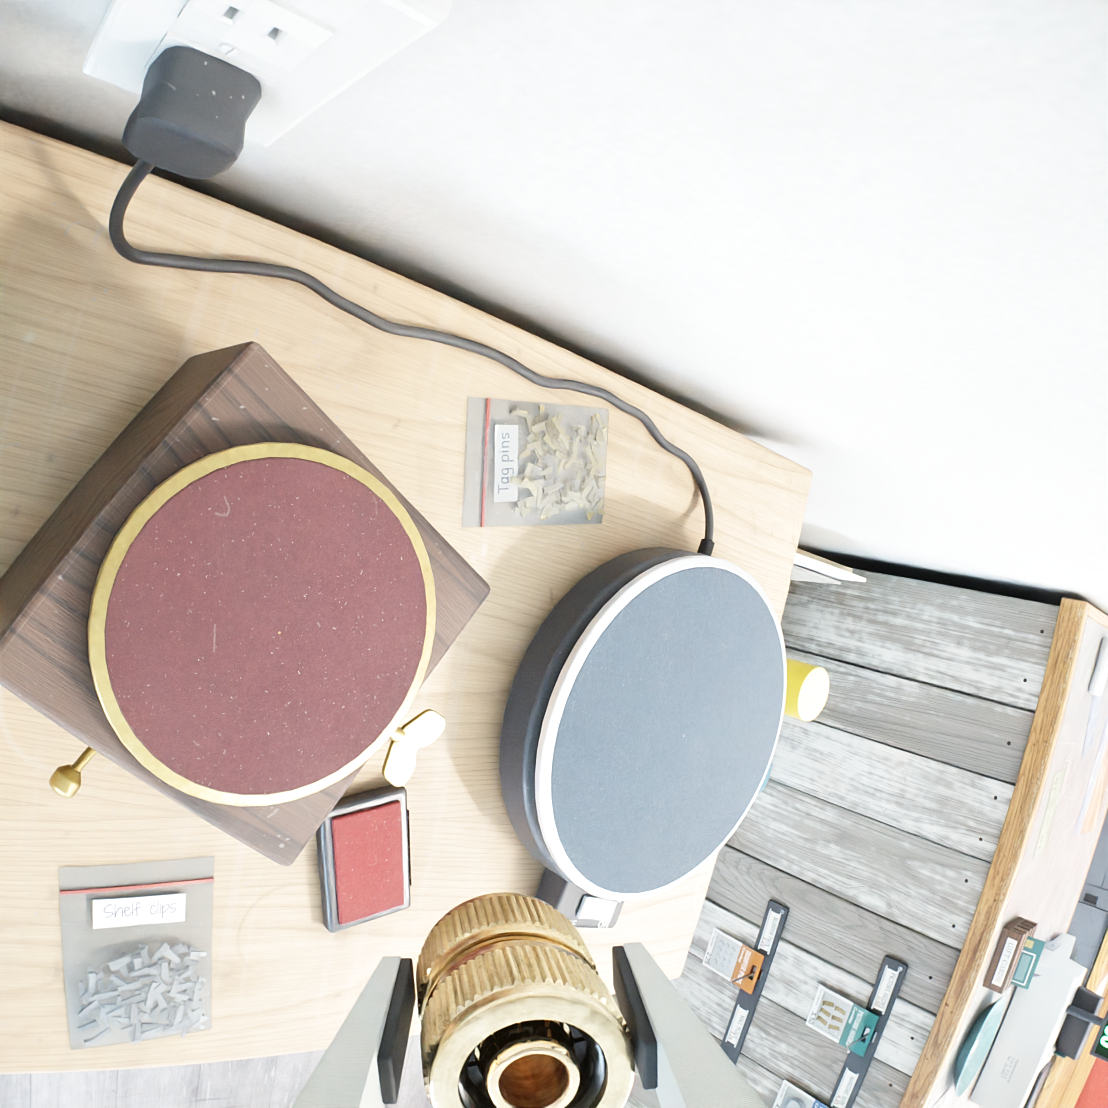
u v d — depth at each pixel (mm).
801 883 1381
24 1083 1095
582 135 270
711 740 548
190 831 385
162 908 376
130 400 339
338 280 391
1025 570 1041
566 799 471
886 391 469
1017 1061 1231
